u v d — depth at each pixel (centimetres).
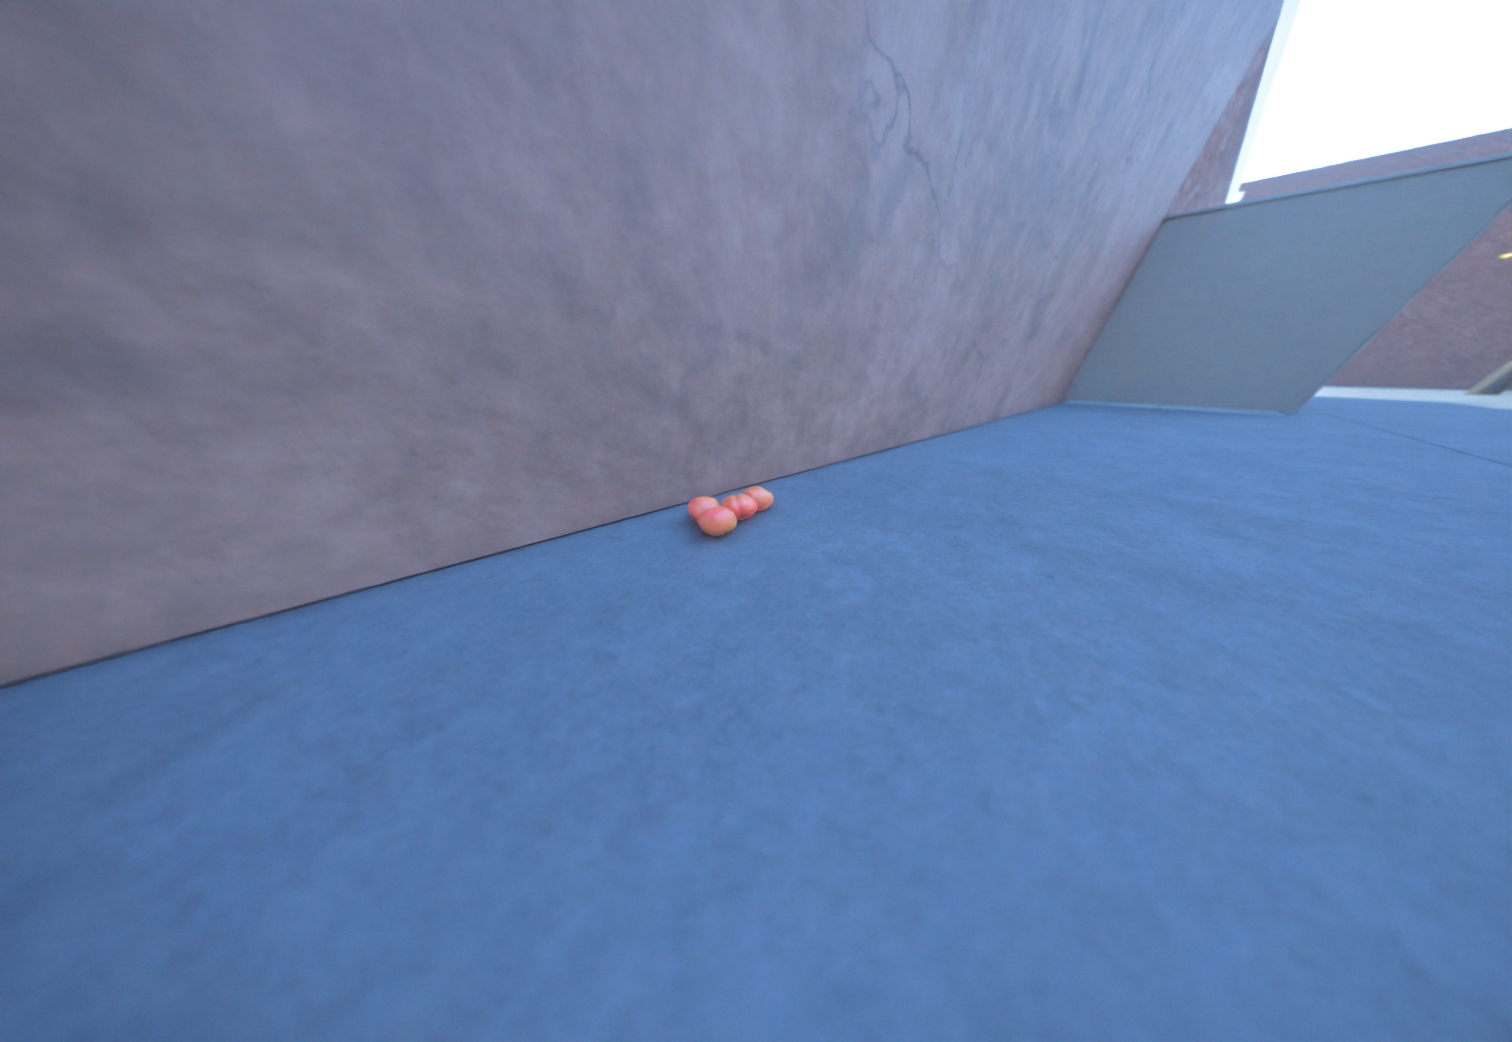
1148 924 23.4
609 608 53.2
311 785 30.6
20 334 31.1
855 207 82.8
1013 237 139.4
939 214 103.6
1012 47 90.4
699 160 57.9
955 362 161.1
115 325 33.6
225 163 33.3
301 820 28.2
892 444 160.0
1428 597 58.0
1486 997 20.8
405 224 41.8
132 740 34.0
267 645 45.6
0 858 25.9
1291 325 275.4
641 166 53.4
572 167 48.6
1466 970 21.7
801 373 98.4
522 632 48.3
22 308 30.7
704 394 80.9
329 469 47.6
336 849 26.6
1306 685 41.4
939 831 28.0
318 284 39.9
